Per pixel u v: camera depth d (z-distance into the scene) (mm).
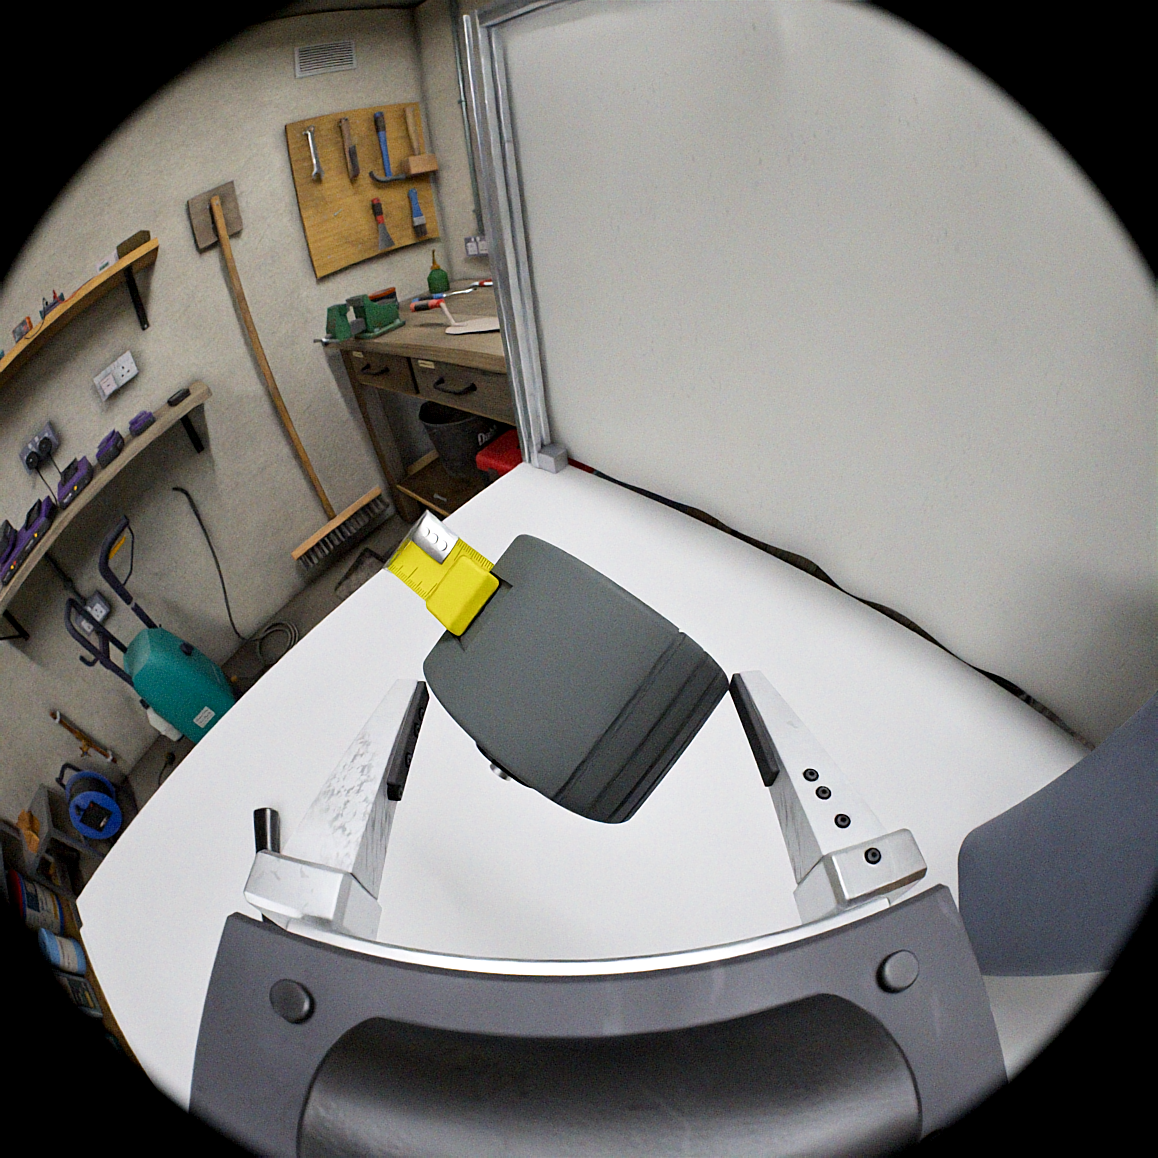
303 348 1222
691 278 438
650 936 331
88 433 671
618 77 260
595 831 407
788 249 336
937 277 247
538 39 231
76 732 812
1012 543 343
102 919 231
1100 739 305
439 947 327
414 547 160
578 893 365
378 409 1479
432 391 1100
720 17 136
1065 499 259
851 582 556
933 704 442
